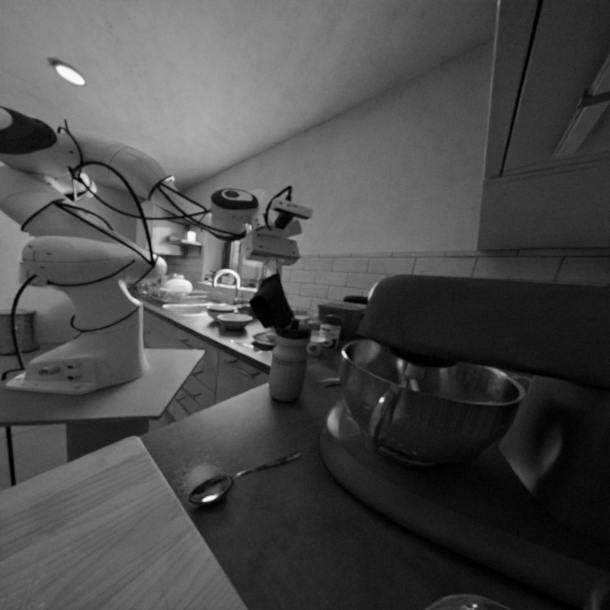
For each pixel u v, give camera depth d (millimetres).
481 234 564
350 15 692
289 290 1353
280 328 396
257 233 484
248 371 712
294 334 384
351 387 262
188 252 2299
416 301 229
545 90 167
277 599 159
